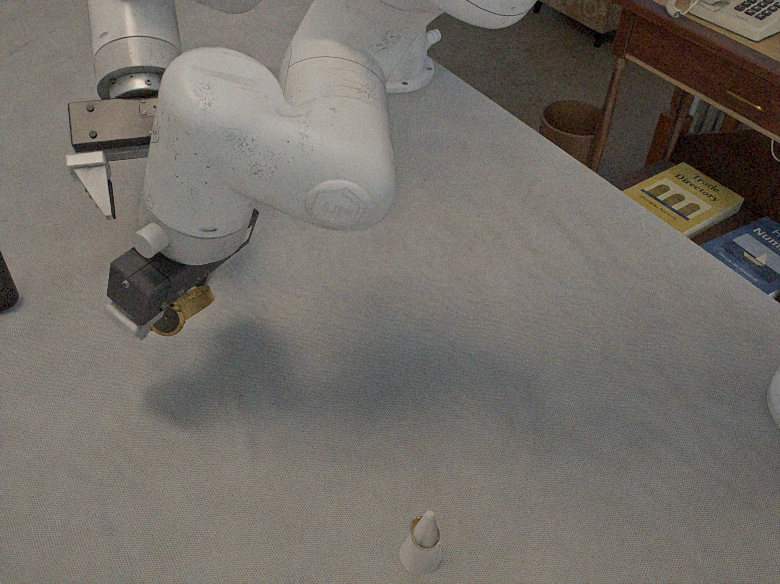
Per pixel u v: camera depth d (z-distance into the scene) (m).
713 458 0.601
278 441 0.598
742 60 1.453
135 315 0.533
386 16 0.481
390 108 0.976
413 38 0.507
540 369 0.663
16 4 1.168
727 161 2.117
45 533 0.534
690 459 0.600
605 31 3.027
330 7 0.479
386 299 0.720
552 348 0.682
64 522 0.540
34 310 0.692
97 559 0.521
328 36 0.493
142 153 0.634
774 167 2.001
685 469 0.593
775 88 1.441
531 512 0.561
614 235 0.803
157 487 0.564
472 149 0.913
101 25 0.629
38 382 0.632
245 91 0.437
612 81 1.785
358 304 0.713
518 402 0.635
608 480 0.583
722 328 0.708
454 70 2.913
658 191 1.959
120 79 0.624
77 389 0.628
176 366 0.650
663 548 0.543
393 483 0.575
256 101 0.436
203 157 0.439
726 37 1.506
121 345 0.665
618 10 2.990
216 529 0.541
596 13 3.002
